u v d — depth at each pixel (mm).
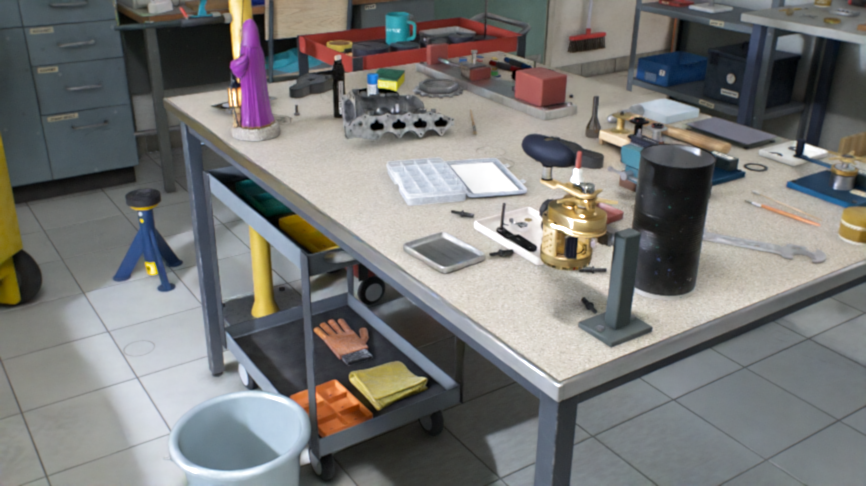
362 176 1665
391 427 2043
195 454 1876
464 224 1463
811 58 3773
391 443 2194
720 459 2156
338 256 1713
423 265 1320
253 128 1839
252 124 1837
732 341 2666
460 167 1695
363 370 2208
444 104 2126
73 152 3566
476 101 2154
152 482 2055
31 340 2623
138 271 3044
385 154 1783
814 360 2575
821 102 3708
